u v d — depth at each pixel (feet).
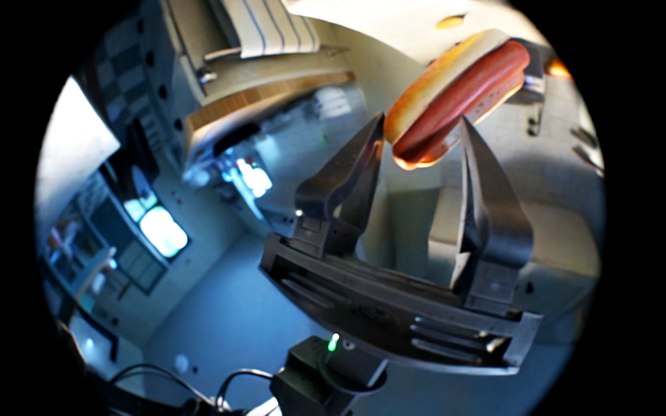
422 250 3.147
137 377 3.155
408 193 2.552
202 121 0.763
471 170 0.179
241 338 5.715
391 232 3.308
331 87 1.709
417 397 2.314
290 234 5.277
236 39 0.596
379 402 2.621
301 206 0.261
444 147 0.272
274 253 0.305
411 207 2.689
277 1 0.521
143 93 1.990
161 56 0.554
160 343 6.096
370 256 2.726
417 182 2.311
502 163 1.194
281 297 6.927
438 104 0.210
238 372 0.456
